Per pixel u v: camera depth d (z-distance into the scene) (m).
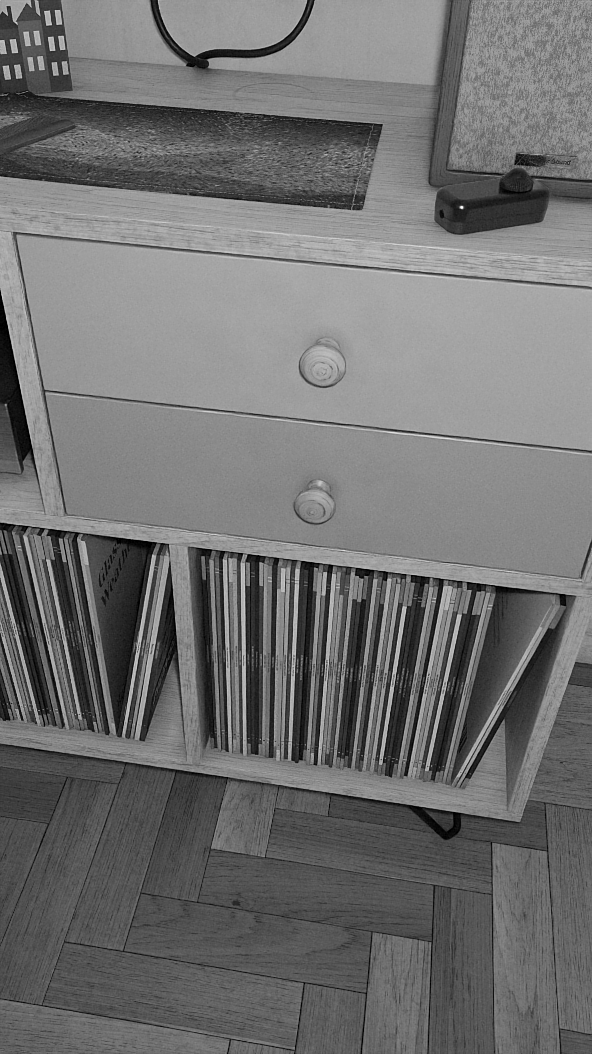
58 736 1.103
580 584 0.807
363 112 0.838
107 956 1.059
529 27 0.626
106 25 0.936
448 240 0.639
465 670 0.939
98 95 0.852
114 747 1.094
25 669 1.044
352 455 0.755
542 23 0.623
